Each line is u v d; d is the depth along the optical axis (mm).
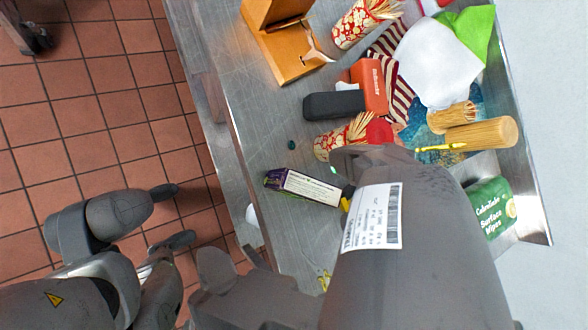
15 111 901
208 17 324
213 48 324
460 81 466
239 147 336
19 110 906
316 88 385
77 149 967
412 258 52
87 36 1007
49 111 941
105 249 420
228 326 74
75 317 227
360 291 52
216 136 995
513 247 628
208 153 1168
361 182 88
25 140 907
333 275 62
